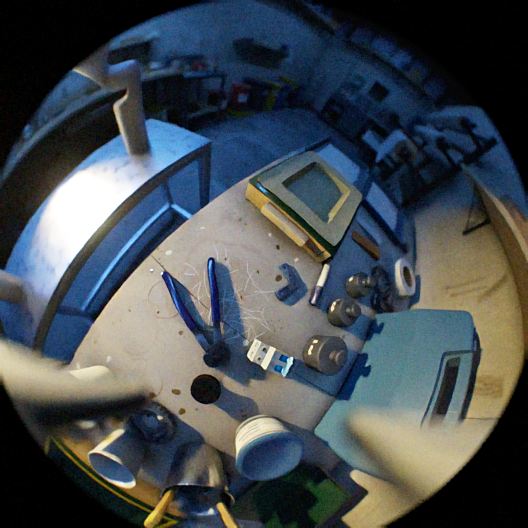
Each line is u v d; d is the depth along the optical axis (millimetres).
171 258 286
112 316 224
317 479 179
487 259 190
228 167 1465
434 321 202
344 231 340
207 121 1653
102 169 319
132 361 215
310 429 262
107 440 110
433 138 349
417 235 625
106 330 213
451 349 137
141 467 133
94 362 185
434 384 129
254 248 340
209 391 227
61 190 251
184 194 1248
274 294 325
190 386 235
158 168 377
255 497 148
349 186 418
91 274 855
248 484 176
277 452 167
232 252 324
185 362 245
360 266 421
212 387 231
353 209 381
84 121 366
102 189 308
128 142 315
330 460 241
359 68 1296
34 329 149
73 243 252
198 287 288
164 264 279
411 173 788
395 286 429
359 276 350
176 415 209
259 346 248
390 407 168
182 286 286
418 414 117
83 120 353
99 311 821
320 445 252
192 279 288
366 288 348
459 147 357
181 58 622
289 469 156
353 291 358
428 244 519
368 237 473
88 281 835
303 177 396
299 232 325
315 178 411
